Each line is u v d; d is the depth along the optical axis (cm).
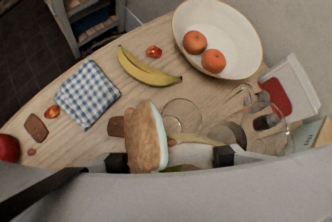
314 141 34.2
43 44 114.4
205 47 43.5
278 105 46.4
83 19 95.2
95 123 38.5
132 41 45.0
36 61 110.3
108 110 39.7
